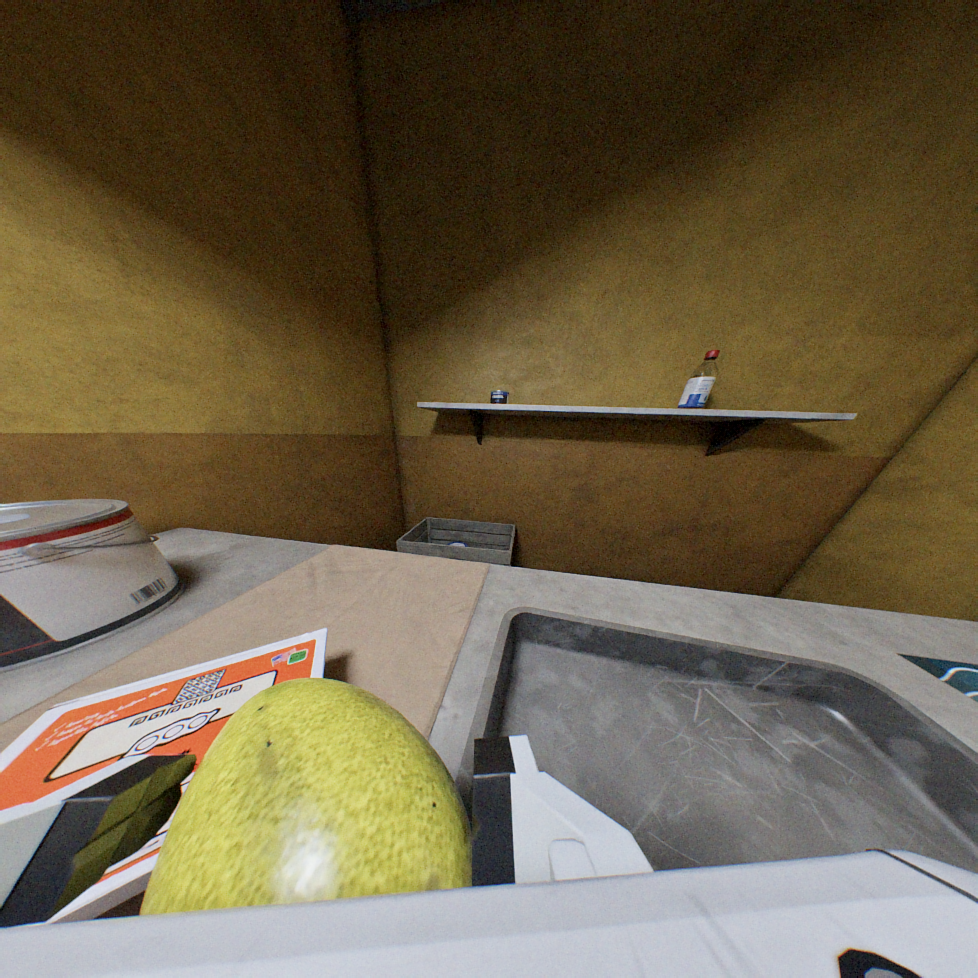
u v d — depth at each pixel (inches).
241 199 20.43
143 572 10.23
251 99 20.13
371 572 14.38
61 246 13.40
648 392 38.05
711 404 37.43
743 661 8.20
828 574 42.06
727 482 41.99
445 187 31.69
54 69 12.56
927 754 6.08
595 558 53.12
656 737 6.89
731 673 8.38
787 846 5.10
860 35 22.86
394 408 45.63
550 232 31.97
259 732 2.41
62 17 12.57
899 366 32.26
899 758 6.42
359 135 30.44
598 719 7.27
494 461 47.06
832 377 33.81
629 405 39.25
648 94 26.13
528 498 49.36
